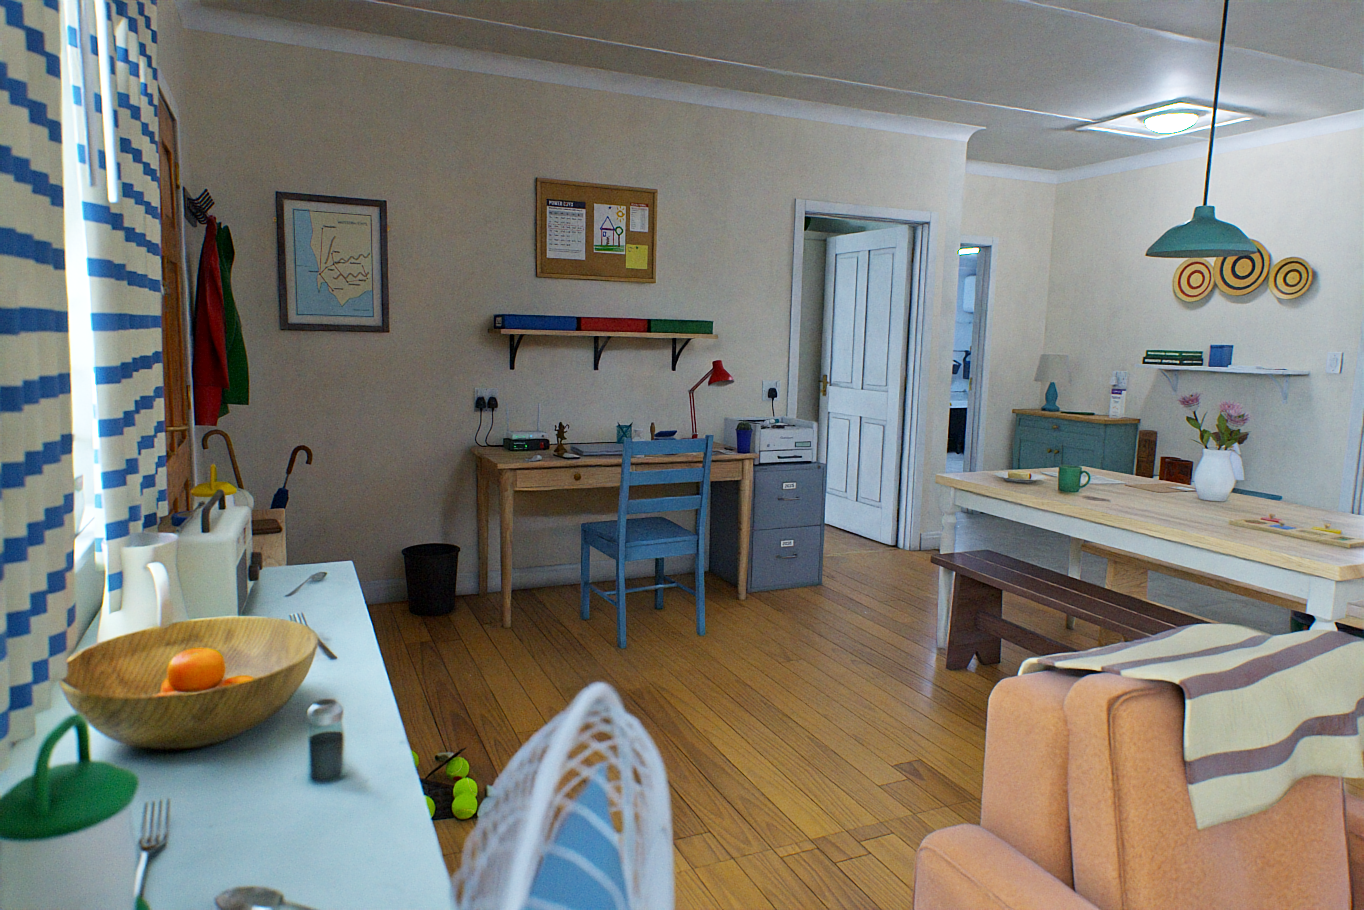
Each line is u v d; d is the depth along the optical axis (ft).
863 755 9.390
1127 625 9.246
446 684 10.984
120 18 4.672
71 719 2.197
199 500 6.418
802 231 16.439
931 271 17.760
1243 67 13.573
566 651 12.201
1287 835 4.252
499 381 14.521
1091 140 18.572
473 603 14.229
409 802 3.167
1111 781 3.947
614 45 13.062
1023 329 22.439
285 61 12.705
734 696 10.826
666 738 9.663
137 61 4.971
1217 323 18.593
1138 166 20.150
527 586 15.104
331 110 13.020
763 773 8.949
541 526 15.127
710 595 14.972
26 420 2.864
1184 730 3.949
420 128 13.546
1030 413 21.735
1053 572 11.287
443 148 13.717
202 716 3.317
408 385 13.941
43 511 2.932
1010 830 4.359
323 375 13.419
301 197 12.947
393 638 12.557
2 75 2.573
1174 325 19.472
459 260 14.022
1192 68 13.654
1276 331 17.520
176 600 4.188
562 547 15.330
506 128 14.066
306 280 13.136
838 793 8.600
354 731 3.708
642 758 9.198
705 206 15.629
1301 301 17.087
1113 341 20.888
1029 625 13.836
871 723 10.171
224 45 12.381
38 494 2.913
